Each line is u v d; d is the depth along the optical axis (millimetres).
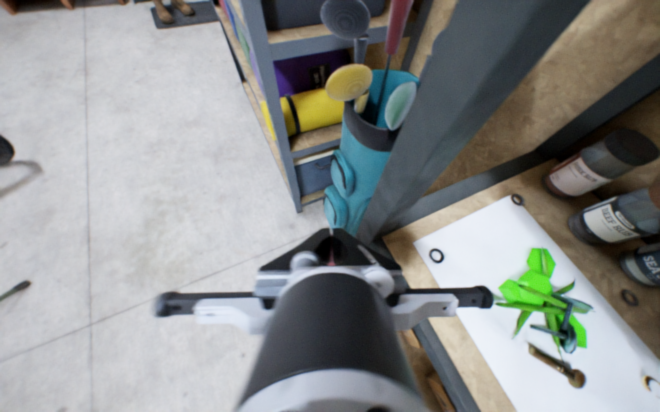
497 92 111
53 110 1487
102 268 1094
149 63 1780
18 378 890
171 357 966
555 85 420
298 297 80
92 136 1426
